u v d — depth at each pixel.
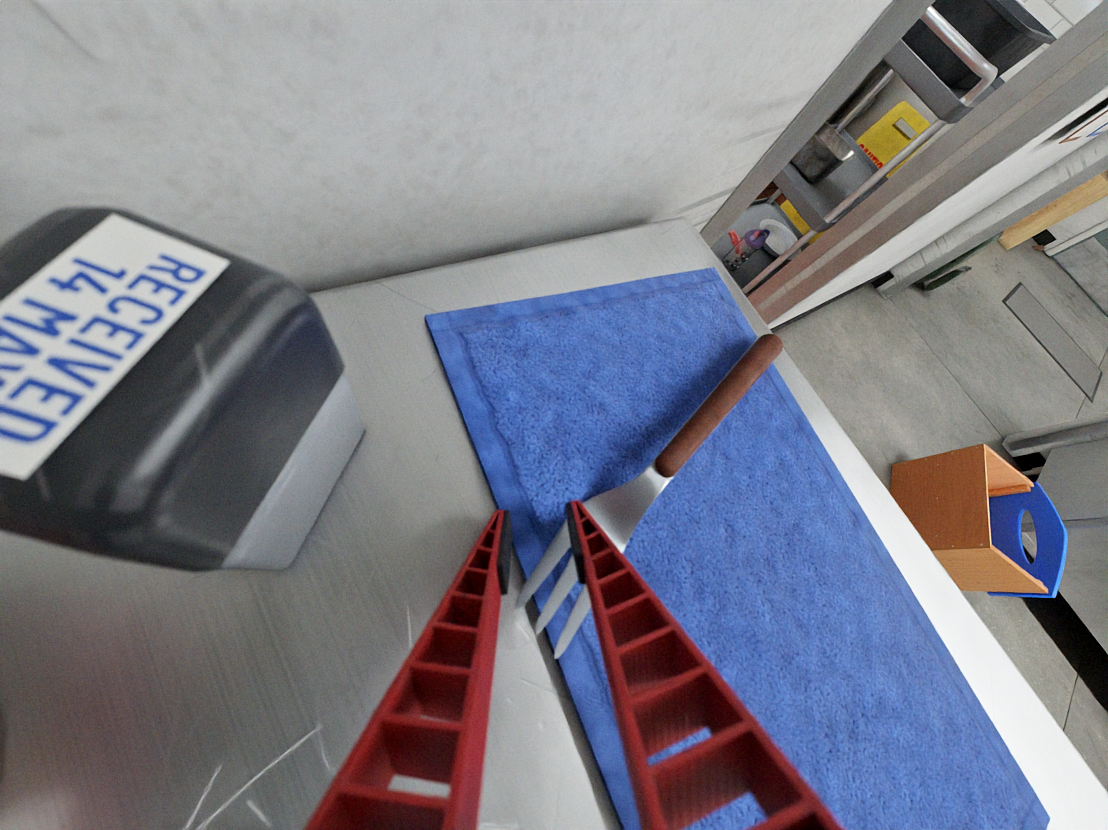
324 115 0.116
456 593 0.090
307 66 0.104
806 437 0.206
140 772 0.092
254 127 0.109
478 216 0.185
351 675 0.111
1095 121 0.850
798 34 0.187
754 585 0.162
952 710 0.171
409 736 0.060
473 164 0.158
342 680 0.110
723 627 0.150
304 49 0.100
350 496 0.128
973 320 2.485
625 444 0.167
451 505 0.138
